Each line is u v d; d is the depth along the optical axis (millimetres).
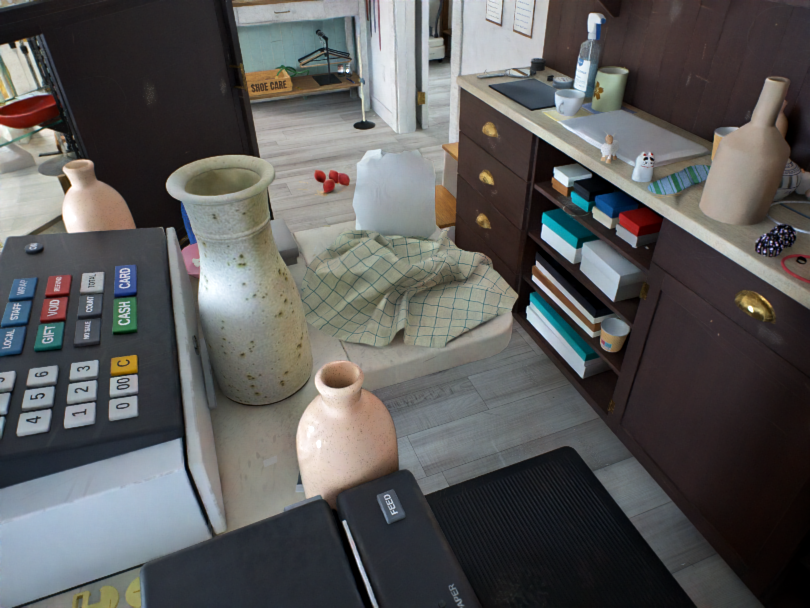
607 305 1753
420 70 4081
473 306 760
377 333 723
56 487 430
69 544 443
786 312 1157
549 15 2246
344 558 364
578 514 1710
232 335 573
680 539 1647
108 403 467
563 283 1980
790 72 1411
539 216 2077
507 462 1870
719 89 1609
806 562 1283
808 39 1353
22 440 427
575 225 1923
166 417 462
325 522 383
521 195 2036
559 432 1966
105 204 721
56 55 1634
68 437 434
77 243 660
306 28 4529
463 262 808
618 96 1862
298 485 545
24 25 1527
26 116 1656
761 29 1455
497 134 2095
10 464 418
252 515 526
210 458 511
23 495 425
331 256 824
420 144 4053
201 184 551
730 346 1322
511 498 1758
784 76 1427
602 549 1621
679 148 1611
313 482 427
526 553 1616
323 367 410
